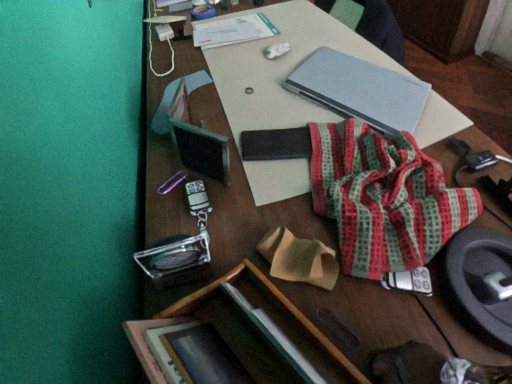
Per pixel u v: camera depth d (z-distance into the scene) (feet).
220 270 0.989
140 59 3.125
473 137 0.931
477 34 3.421
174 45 3.161
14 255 0.462
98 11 1.702
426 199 0.767
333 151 1.327
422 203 0.768
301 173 1.303
